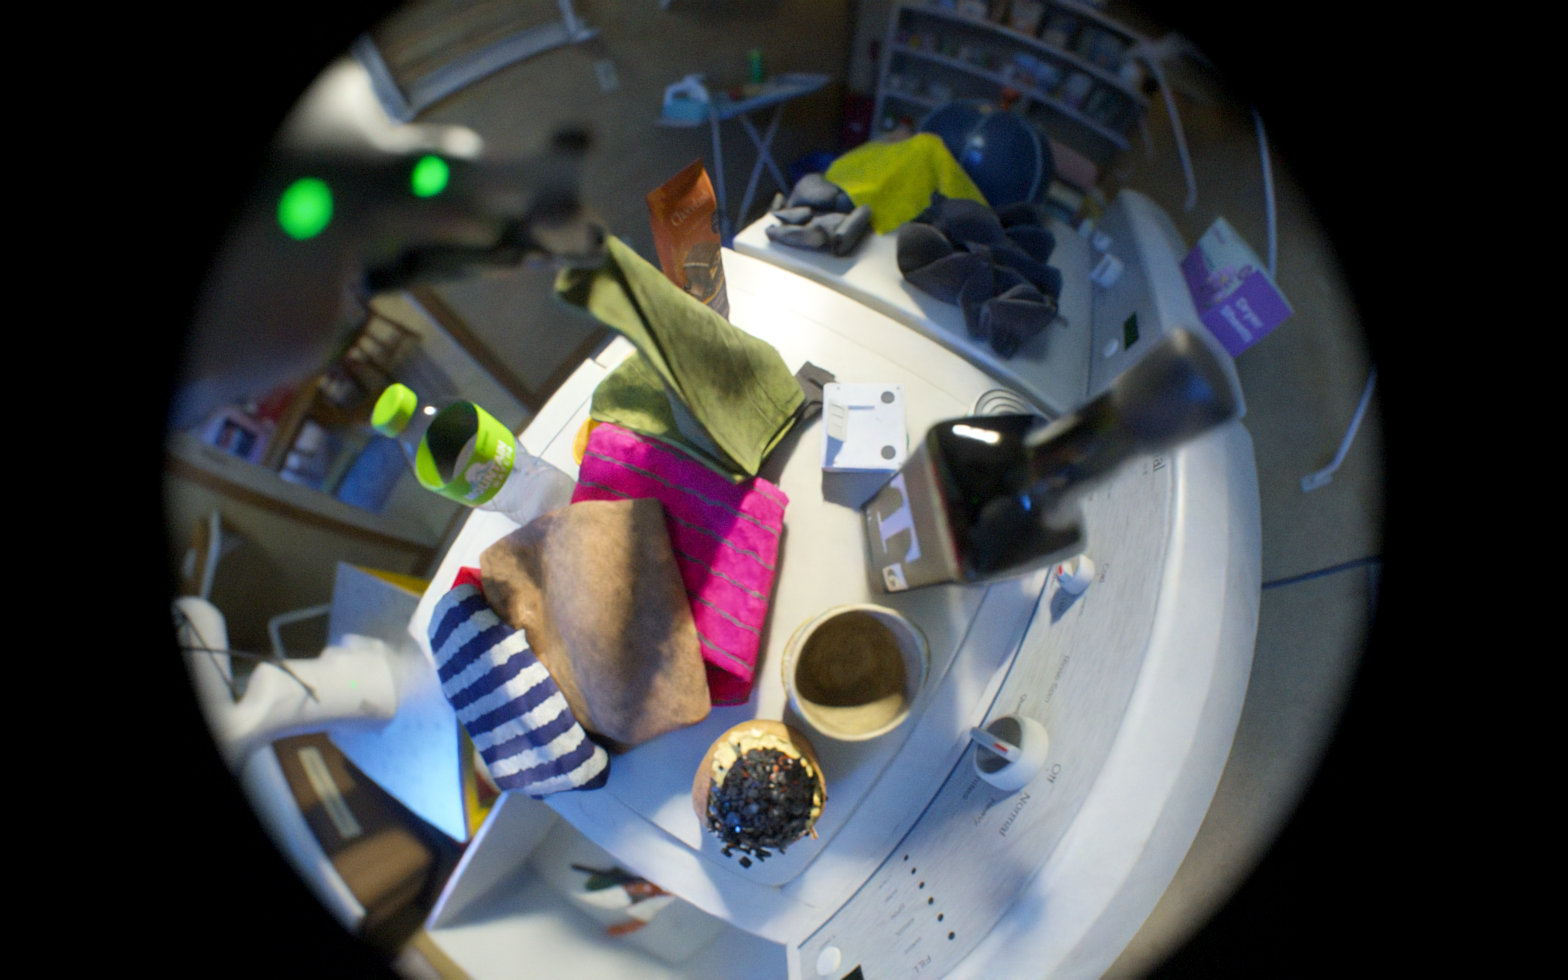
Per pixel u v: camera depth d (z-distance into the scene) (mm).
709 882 209
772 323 386
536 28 351
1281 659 100
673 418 321
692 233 226
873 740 250
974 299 364
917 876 159
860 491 321
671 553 256
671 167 1183
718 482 278
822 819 226
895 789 243
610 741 237
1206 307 194
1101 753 118
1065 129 1067
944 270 362
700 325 224
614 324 144
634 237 1311
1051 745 157
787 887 208
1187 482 160
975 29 811
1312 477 111
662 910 413
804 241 427
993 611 294
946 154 362
